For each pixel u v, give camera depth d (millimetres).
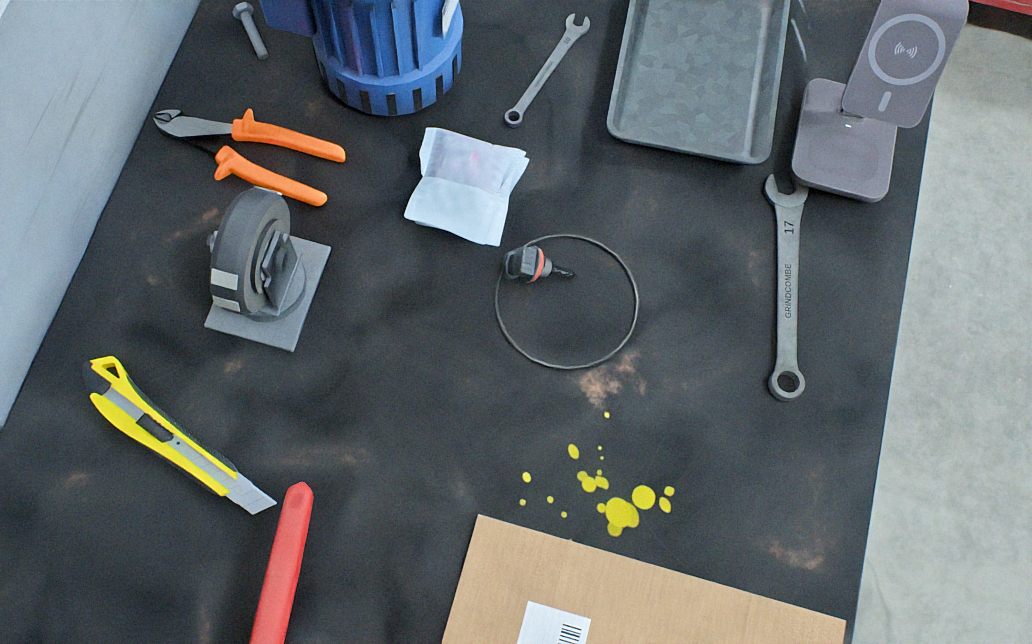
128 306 878
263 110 949
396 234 908
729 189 932
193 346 867
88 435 839
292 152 934
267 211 785
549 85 966
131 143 938
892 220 925
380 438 844
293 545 744
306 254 894
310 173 927
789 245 906
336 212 914
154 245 899
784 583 811
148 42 919
